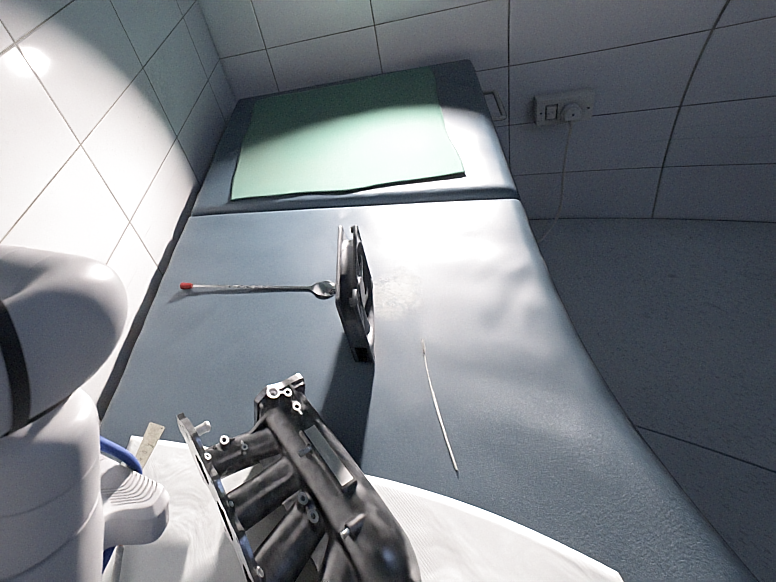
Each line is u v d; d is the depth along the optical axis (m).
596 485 0.513
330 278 0.784
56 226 0.745
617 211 1.472
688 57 1.188
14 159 0.686
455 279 0.711
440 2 1.216
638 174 1.385
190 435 0.577
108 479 0.339
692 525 0.499
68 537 0.266
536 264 0.693
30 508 0.254
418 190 0.883
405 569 0.452
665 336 1.229
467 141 0.947
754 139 1.282
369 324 0.680
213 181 1.125
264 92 1.512
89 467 0.275
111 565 0.572
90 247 0.811
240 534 0.495
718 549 0.494
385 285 0.740
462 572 0.487
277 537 0.496
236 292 0.823
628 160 1.365
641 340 1.227
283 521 0.504
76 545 0.271
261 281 0.825
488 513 0.506
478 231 0.767
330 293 0.756
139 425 0.688
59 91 0.789
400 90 1.168
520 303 0.653
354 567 0.462
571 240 1.465
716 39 1.162
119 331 0.264
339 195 0.940
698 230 1.414
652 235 1.423
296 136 1.154
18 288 0.246
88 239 0.809
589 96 1.247
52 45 0.789
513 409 0.562
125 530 0.316
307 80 1.447
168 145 1.104
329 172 1.000
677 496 0.511
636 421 1.123
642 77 1.226
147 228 0.979
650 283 1.322
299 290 0.784
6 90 0.689
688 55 1.185
